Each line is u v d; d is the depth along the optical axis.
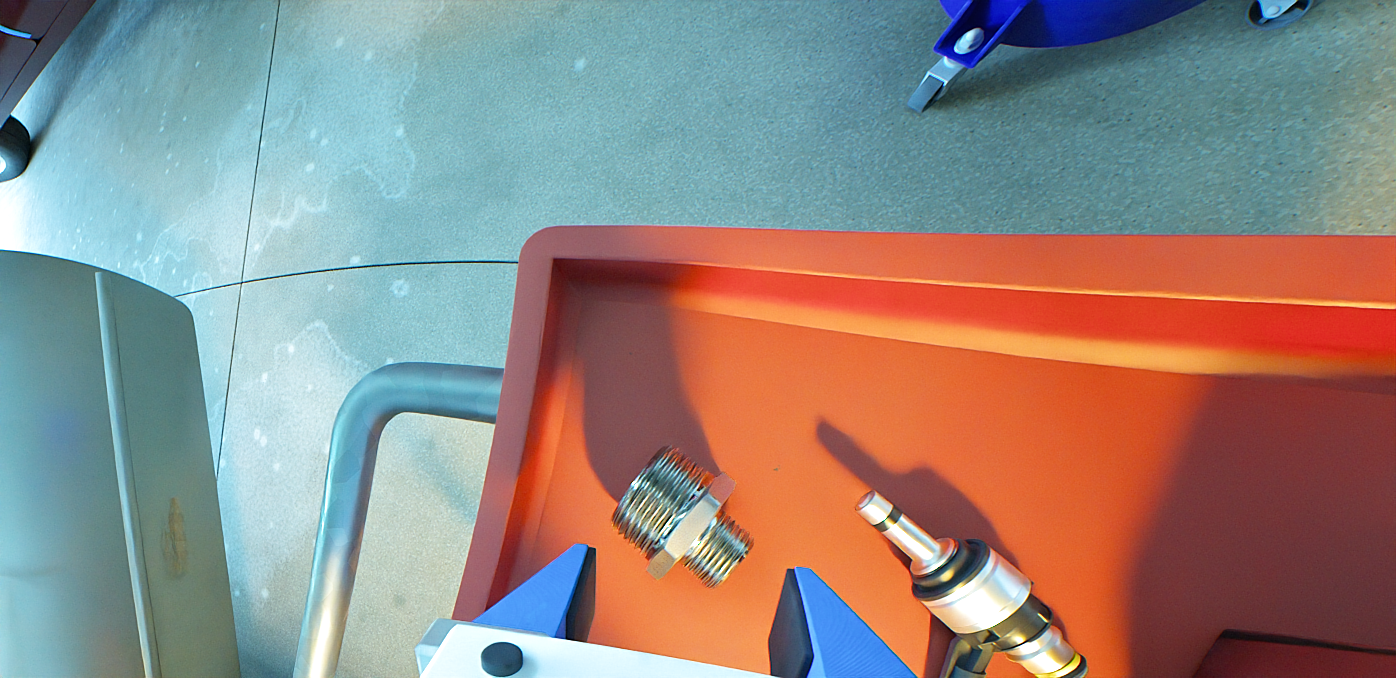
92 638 0.816
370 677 1.181
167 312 0.870
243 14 0.783
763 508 0.096
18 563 0.732
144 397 0.842
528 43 0.438
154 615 0.895
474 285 0.726
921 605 0.065
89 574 0.802
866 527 0.074
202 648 0.992
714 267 0.075
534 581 0.100
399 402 0.176
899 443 0.062
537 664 0.060
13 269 0.645
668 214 0.432
